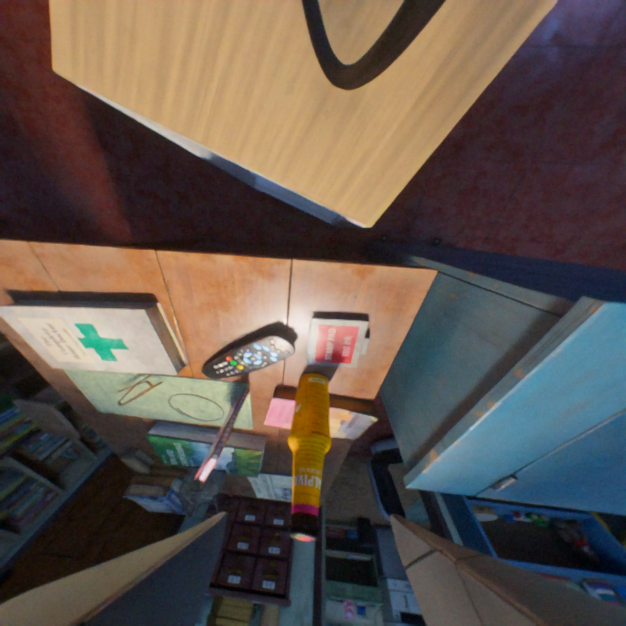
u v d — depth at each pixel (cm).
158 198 88.0
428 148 21.4
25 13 62.4
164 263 28.3
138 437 60.4
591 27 54.8
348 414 39.3
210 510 127.9
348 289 27.9
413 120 20.4
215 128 22.1
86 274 30.4
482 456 24.5
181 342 36.6
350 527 320.9
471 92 19.0
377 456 176.5
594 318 13.6
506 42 17.3
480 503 148.1
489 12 16.5
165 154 79.0
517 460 24.3
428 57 18.1
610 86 60.1
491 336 21.6
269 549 113.8
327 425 28.4
